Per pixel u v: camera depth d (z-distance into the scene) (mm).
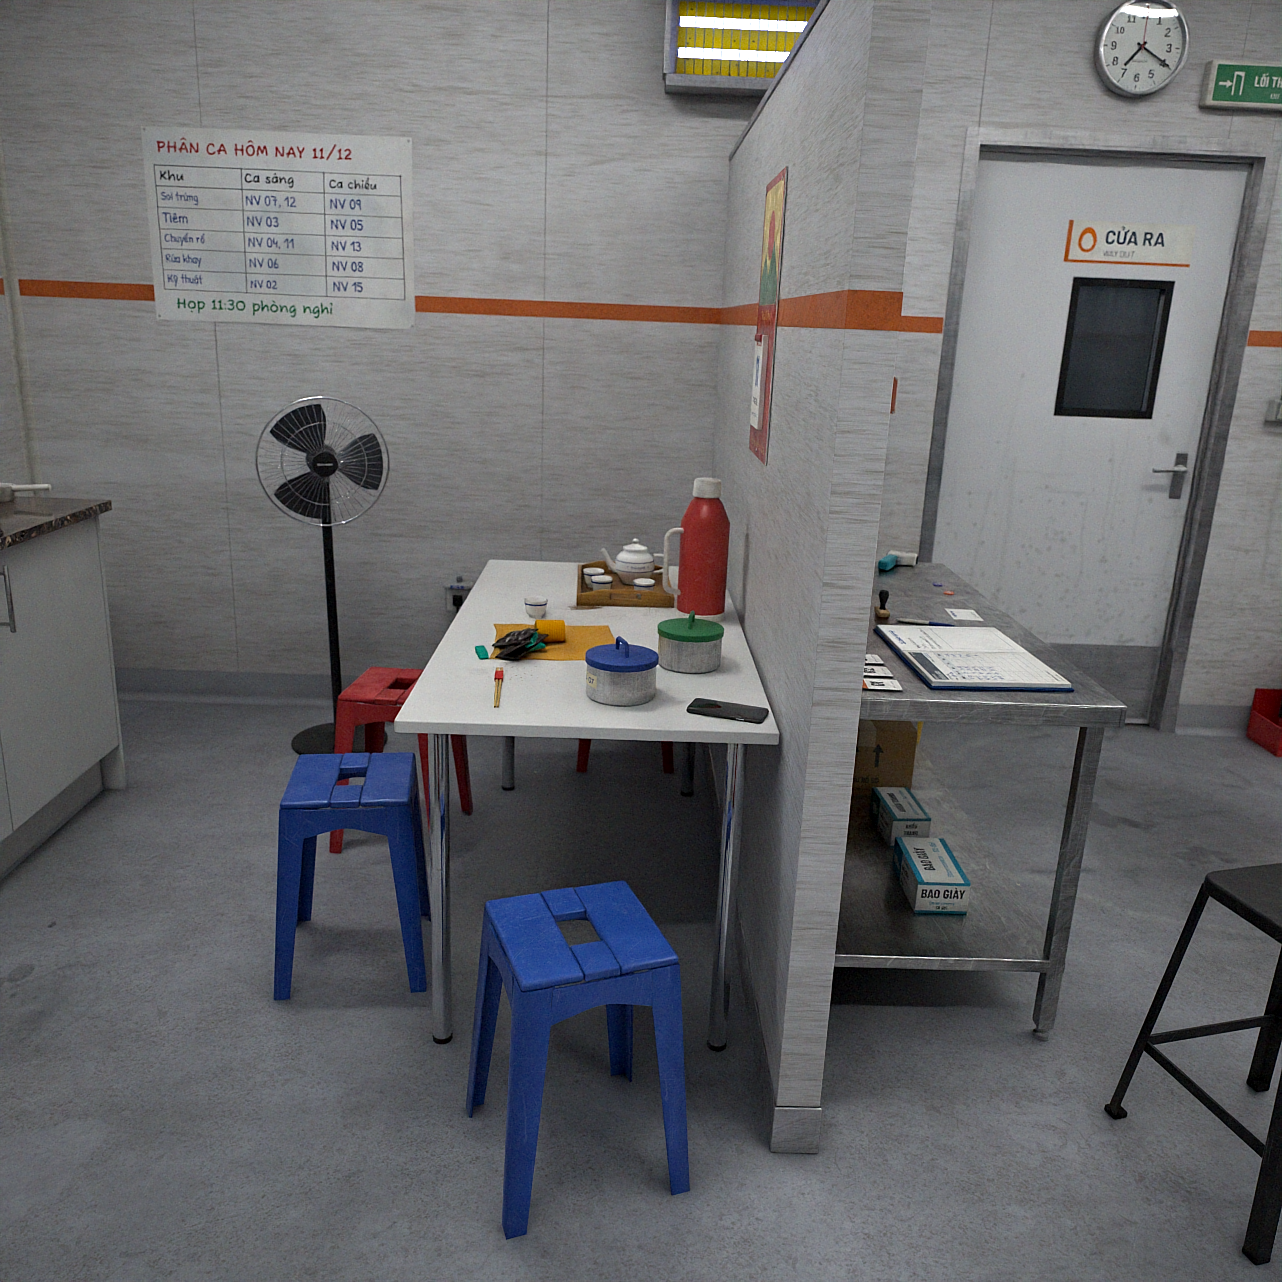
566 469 3906
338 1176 1890
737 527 2973
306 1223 1790
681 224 3677
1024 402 3922
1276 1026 2142
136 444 3864
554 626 2476
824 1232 1814
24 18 3481
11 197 3630
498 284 3725
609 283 3728
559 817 3284
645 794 3468
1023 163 3697
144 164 3603
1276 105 3553
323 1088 2101
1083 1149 2024
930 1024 2372
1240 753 4025
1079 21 3517
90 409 3828
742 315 3029
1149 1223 1860
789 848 1913
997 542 4066
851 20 1612
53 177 3614
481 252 3696
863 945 2303
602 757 3747
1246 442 3906
